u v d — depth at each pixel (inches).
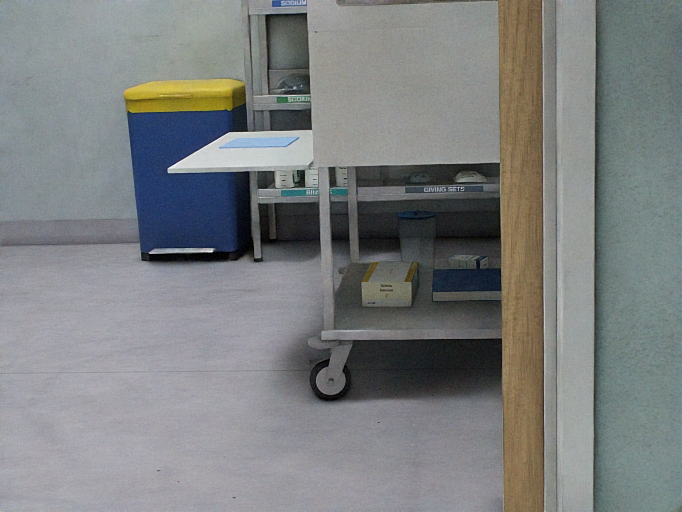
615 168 45.18
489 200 192.99
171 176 180.32
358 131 109.65
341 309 121.32
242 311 151.61
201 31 191.44
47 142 197.13
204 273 174.29
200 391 120.43
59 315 153.03
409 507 90.92
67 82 194.87
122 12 191.88
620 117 44.79
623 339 46.46
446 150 109.32
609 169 45.20
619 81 44.53
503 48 49.41
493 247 184.99
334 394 116.02
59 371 128.97
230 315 149.85
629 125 44.82
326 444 104.60
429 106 108.66
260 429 108.93
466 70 107.75
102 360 132.46
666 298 46.00
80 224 199.28
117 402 117.98
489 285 124.29
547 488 50.19
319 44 108.37
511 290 51.39
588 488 47.28
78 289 167.12
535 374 52.00
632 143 44.94
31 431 110.66
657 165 45.03
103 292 164.76
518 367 52.03
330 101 109.31
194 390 120.81
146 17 191.72
